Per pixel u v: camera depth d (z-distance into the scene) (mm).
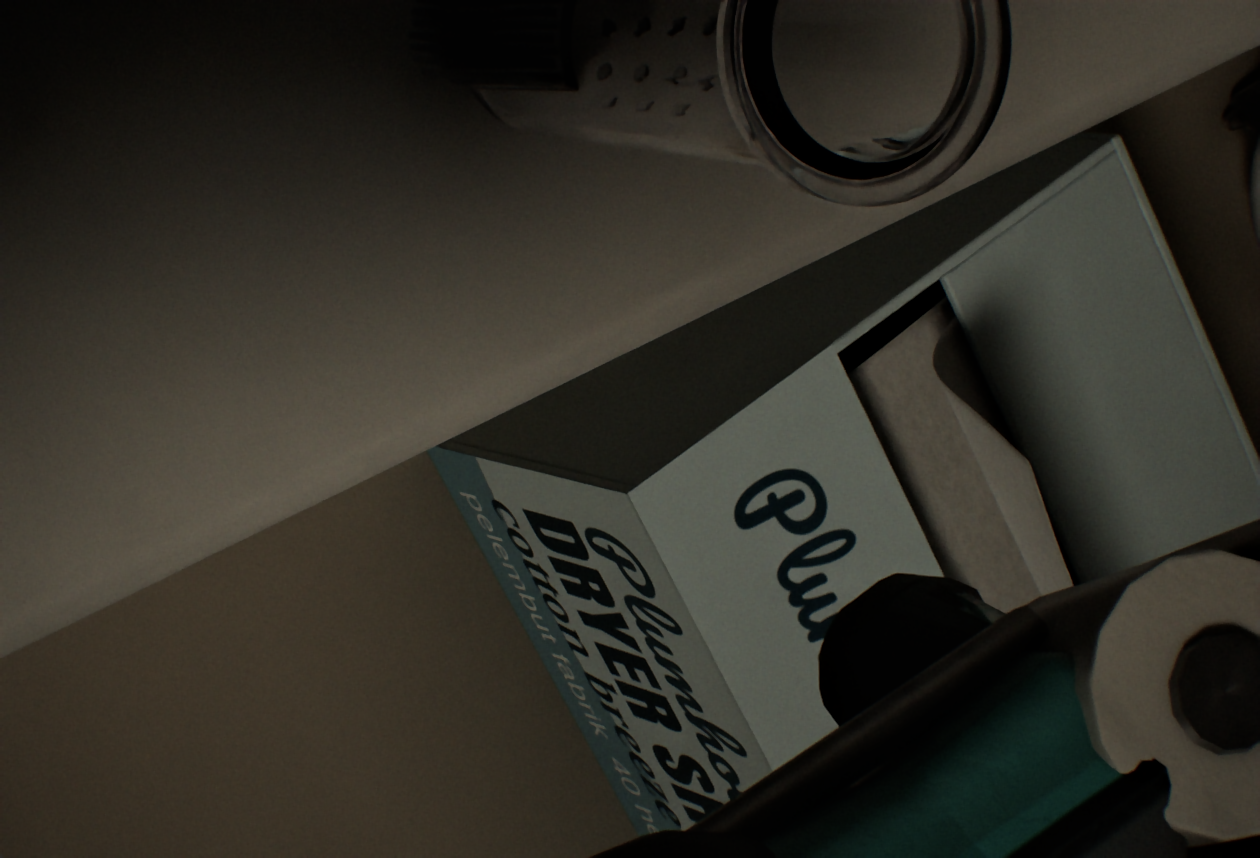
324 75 267
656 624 458
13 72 253
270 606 480
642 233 285
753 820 113
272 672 482
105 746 468
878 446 459
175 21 260
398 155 272
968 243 464
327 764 488
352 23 268
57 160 256
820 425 454
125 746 470
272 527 479
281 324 268
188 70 261
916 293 460
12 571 257
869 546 460
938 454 478
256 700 481
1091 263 477
